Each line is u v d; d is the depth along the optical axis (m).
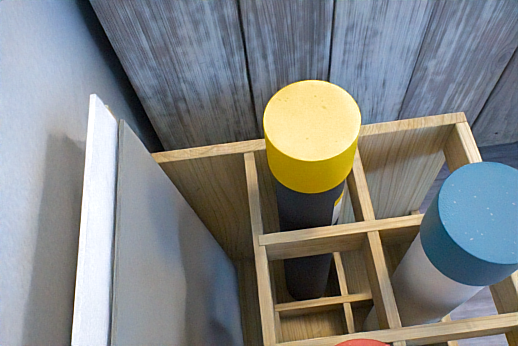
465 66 0.711
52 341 0.398
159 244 0.488
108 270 0.381
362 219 0.522
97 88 0.593
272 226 0.779
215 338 0.651
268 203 0.697
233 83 0.679
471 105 0.807
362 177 0.536
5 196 0.357
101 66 0.620
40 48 0.449
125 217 0.413
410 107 0.790
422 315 0.530
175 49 0.607
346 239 0.519
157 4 0.542
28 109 0.410
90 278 0.349
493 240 0.346
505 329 0.469
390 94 0.743
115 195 0.420
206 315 0.625
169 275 0.503
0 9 0.386
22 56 0.412
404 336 0.453
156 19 0.561
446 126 0.561
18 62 0.403
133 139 0.466
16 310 0.351
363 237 0.519
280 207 0.529
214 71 0.652
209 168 0.584
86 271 0.344
